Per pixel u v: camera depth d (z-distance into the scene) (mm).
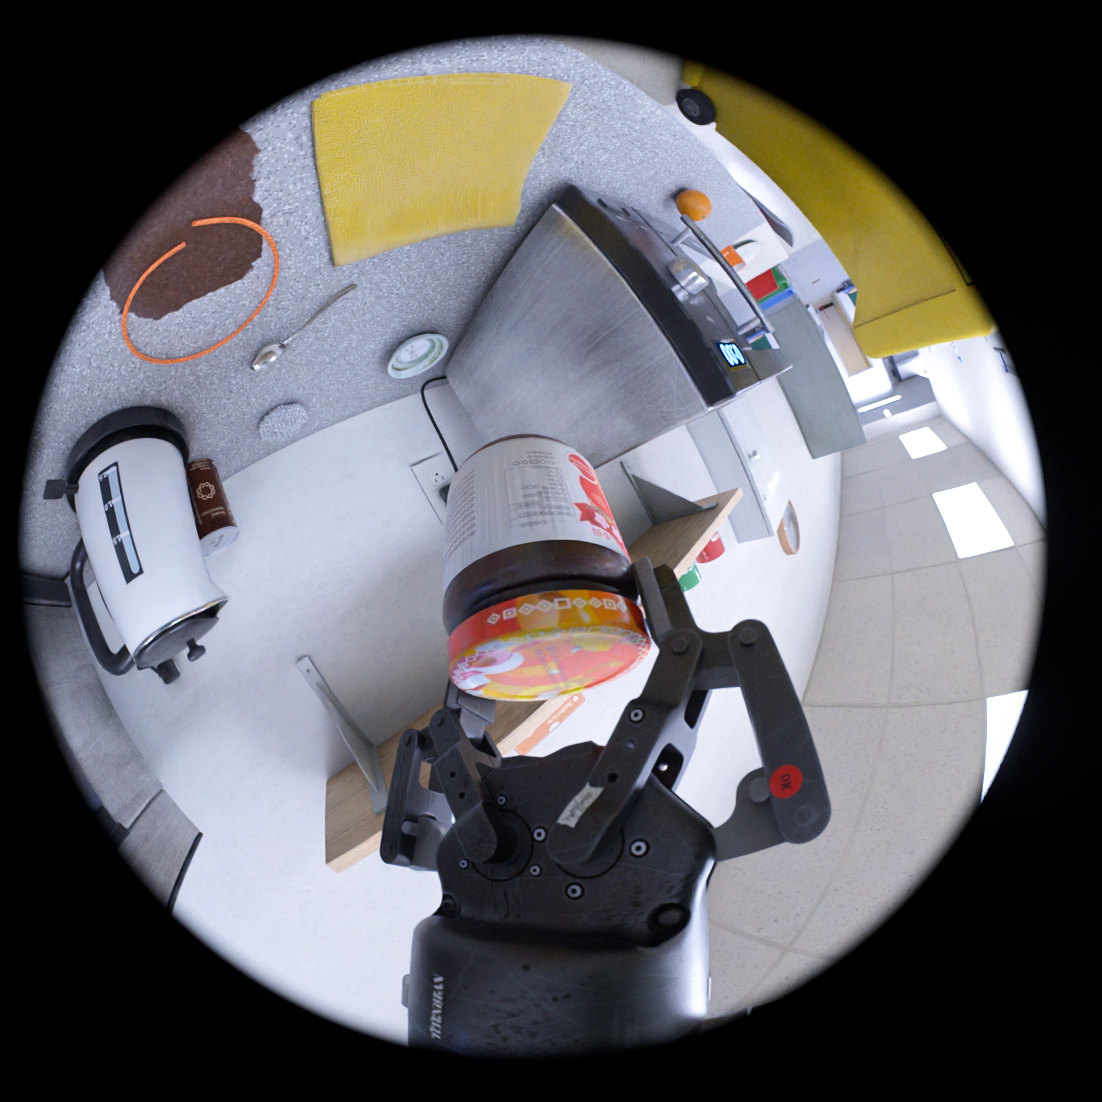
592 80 67
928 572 1198
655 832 54
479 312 391
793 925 361
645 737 68
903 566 1447
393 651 495
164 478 185
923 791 400
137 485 152
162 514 178
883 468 2606
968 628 675
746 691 65
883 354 585
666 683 80
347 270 215
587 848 53
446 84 55
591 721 657
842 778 803
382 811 277
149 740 229
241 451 360
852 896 294
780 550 1330
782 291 1258
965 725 398
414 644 514
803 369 1837
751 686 65
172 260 69
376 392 483
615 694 699
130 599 138
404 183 144
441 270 289
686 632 87
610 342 294
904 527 1692
